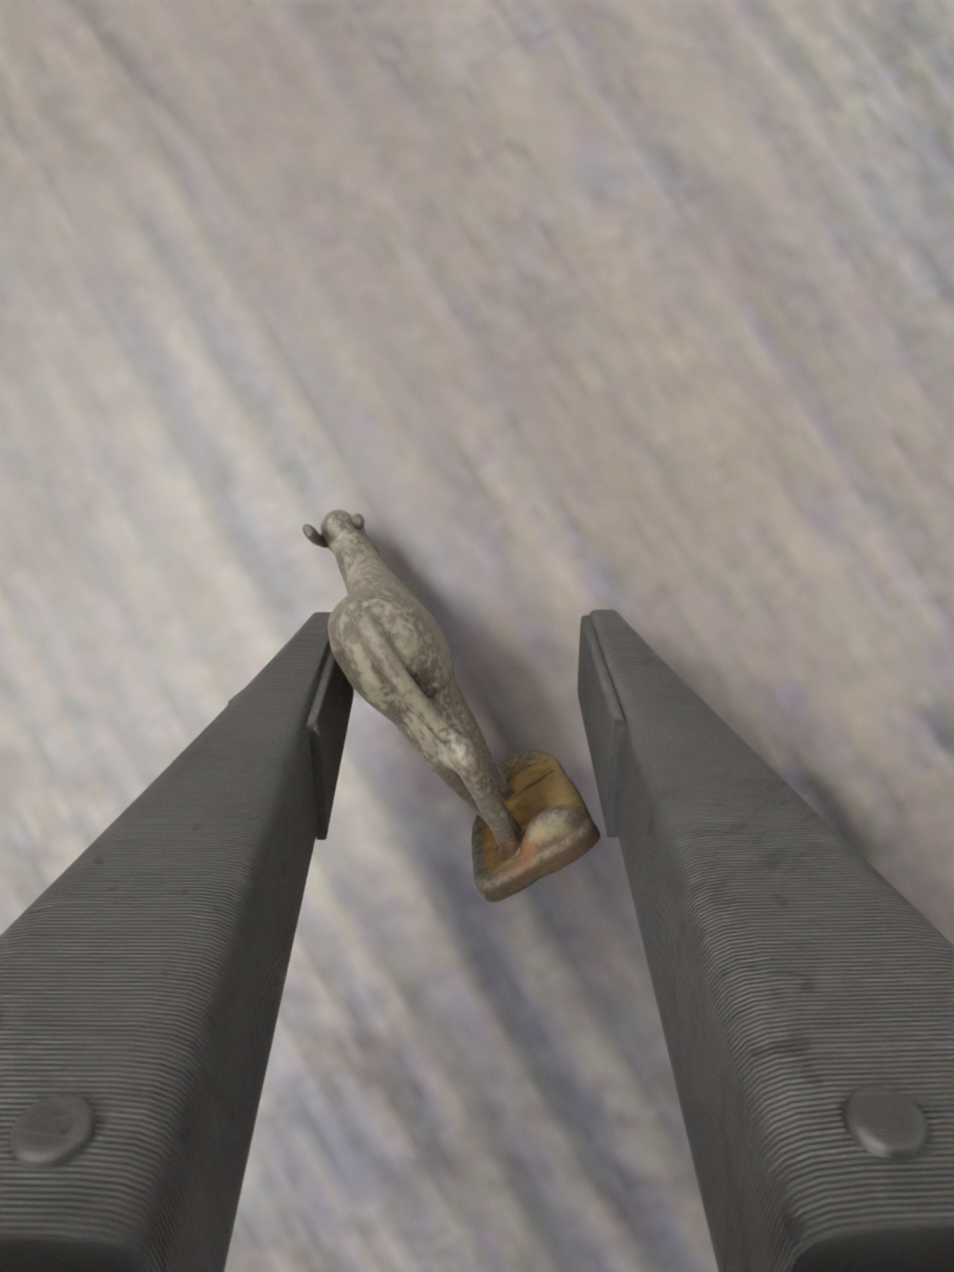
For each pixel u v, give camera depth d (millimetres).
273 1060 145
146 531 153
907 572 148
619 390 152
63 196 158
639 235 154
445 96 157
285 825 87
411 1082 144
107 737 150
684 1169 142
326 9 159
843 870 75
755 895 72
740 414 151
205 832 80
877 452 150
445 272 155
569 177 155
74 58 160
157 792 86
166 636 151
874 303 152
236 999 68
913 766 146
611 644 117
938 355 151
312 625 124
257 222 156
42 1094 55
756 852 77
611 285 153
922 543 148
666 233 154
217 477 153
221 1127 63
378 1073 145
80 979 64
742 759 91
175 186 157
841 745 146
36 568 153
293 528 152
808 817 82
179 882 74
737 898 72
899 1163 51
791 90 155
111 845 79
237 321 155
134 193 158
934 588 148
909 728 146
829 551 149
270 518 152
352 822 148
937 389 150
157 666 151
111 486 154
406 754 149
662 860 81
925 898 144
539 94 157
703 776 88
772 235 153
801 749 146
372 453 153
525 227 155
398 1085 144
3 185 159
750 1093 57
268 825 83
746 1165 56
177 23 160
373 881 147
